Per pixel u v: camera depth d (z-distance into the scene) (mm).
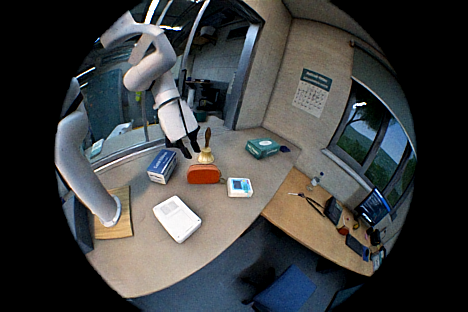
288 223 506
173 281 91
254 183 440
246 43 473
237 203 344
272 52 572
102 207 91
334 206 581
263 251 857
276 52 596
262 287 425
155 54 96
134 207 206
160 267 110
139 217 192
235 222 285
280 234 664
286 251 852
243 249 859
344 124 618
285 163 634
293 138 961
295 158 731
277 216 540
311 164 898
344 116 594
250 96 747
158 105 212
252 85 686
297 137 929
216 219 280
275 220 516
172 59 131
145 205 231
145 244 141
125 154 334
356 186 556
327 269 391
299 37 446
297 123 885
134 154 372
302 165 970
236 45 917
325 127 707
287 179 845
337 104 553
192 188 347
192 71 1694
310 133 826
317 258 686
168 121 229
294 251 843
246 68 573
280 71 783
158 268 104
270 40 465
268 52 549
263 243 943
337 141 721
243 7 168
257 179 464
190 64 1572
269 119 1072
